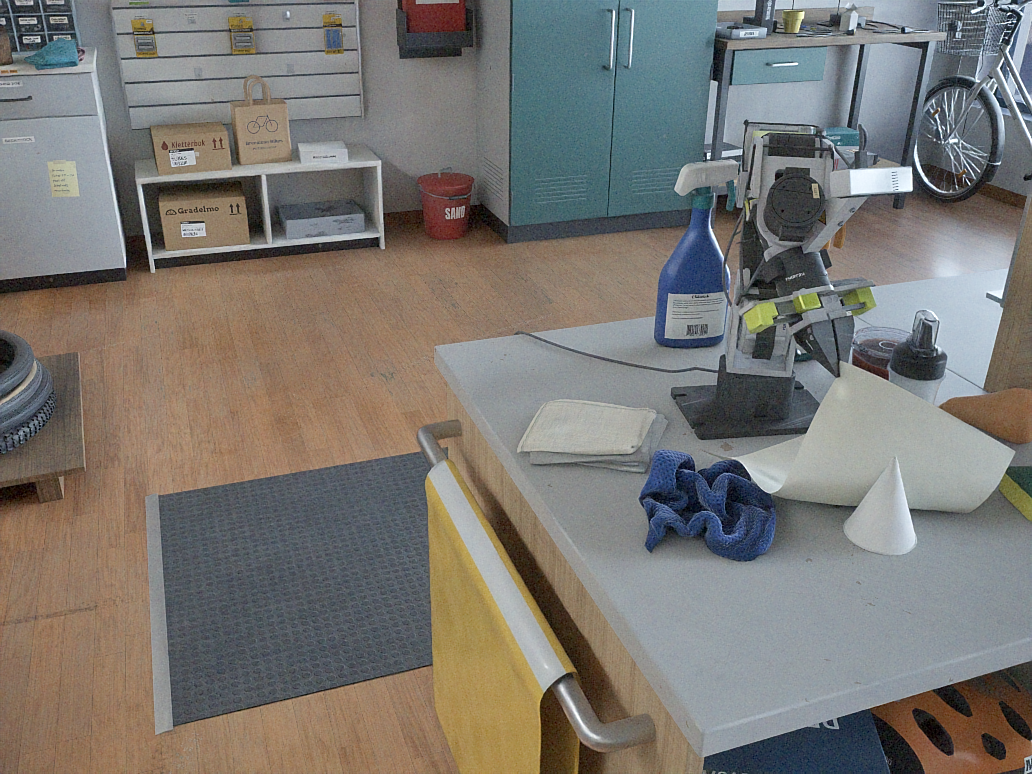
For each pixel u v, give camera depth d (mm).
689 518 1024
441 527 1243
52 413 2878
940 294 1646
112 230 3977
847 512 1056
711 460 1151
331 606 2254
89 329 3687
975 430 1019
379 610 2243
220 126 4191
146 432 2984
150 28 4110
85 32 4071
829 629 886
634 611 906
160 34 4142
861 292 1070
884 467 1010
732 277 4258
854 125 5478
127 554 2431
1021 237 1231
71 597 2280
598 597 949
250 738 1903
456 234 4686
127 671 2065
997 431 1182
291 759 1858
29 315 3805
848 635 879
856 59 5383
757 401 1207
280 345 3571
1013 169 5281
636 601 919
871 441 1011
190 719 1941
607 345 1446
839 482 1012
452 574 1225
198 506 2618
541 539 1122
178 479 2745
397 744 1893
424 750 1880
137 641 2148
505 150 4447
